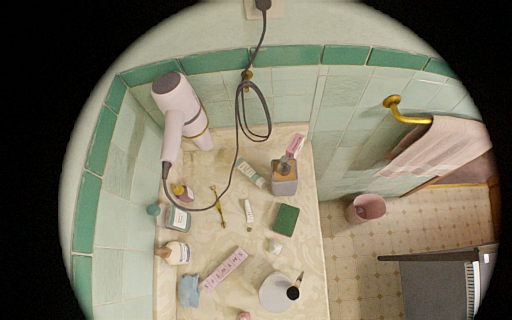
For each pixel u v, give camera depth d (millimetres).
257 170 668
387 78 434
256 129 597
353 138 694
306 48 358
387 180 1135
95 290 302
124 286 382
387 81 443
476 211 1466
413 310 1094
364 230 1448
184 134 457
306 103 518
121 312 359
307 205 635
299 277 513
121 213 394
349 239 1434
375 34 331
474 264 567
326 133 658
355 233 1444
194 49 349
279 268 589
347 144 733
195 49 349
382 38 338
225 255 601
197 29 308
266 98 493
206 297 571
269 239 610
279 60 383
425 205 1487
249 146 686
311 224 620
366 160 870
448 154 627
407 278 1142
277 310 460
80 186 289
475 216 1456
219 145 666
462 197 1499
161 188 551
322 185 1160
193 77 408
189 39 326
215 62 374
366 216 1465
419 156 651
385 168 745
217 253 602
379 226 1454
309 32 334
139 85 403
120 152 394
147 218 486
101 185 338
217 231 619
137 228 444
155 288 484
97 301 301
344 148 760
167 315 508
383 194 1420
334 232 1449
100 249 329
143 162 478
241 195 647
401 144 647
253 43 352
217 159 681
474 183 1528
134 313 399
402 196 1468
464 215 1460
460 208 1476
